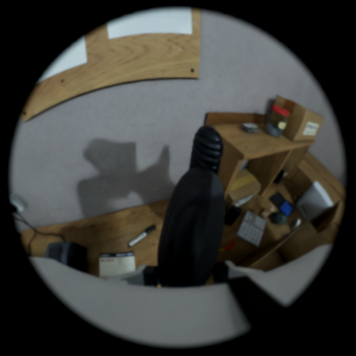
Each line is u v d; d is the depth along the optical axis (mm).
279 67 285
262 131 381
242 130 367
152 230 482
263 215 504
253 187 520
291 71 299
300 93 401
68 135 261
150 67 224
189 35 182
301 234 280
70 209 443
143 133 355
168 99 307
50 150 257
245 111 410
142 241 454
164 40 182
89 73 179
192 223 73
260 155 287
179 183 118
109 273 345
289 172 649
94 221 499
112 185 447
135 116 310
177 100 317
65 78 158
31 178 267
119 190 478
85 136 288
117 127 312
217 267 75
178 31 169
